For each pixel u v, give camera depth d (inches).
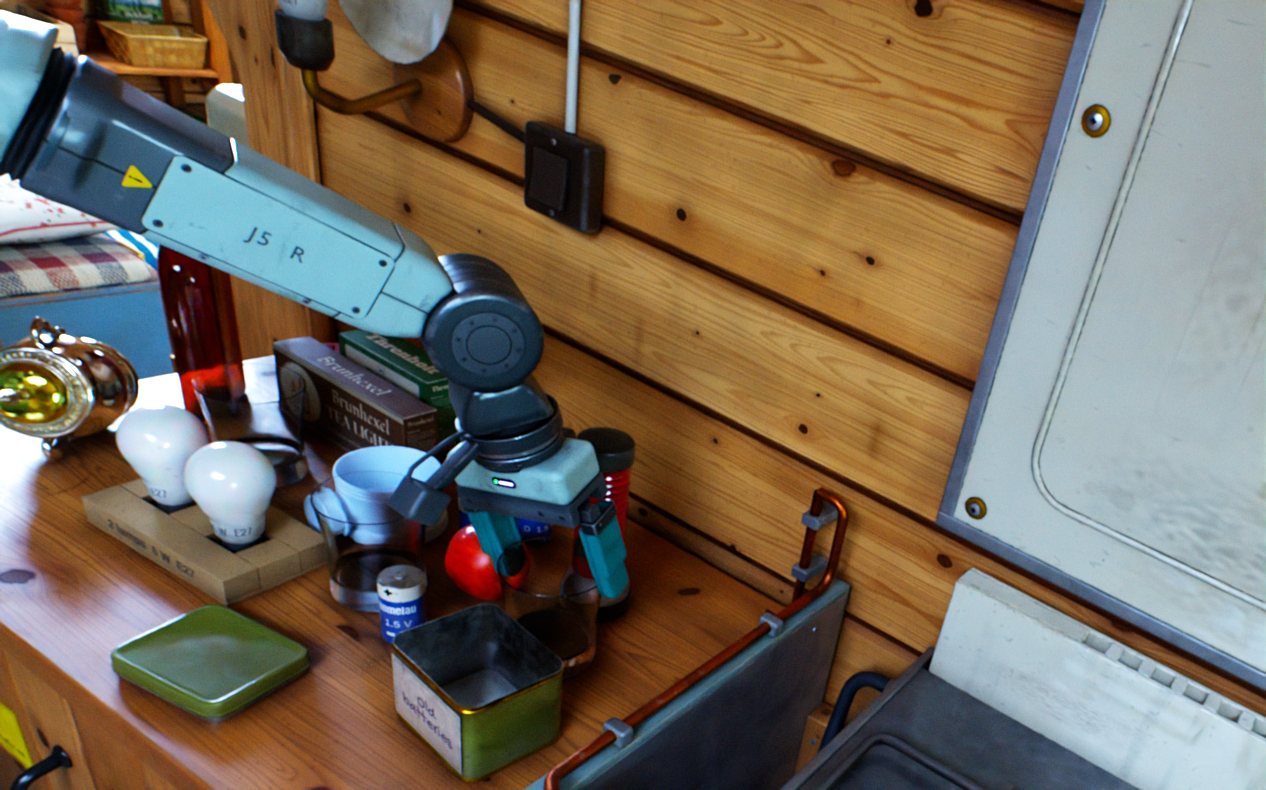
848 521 35.26
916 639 35.93
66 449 34.05
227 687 26.54
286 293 21.08
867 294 31.23
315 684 28.25
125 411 35.65
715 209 32.69
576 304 37.39
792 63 29.36
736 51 30.07
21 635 26.97
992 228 28.43
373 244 21.46
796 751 39.02
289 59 31.37
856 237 30.62
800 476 35.49
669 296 35.10
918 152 28.60
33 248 76.94
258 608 30.15
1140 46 24.15
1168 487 28.32
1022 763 30.09
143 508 31.10
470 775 26.70
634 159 33.44
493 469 26.31
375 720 27.73
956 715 31.19
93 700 25.90
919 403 31.94
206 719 26.20
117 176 18.37
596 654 32.42
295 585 31.41
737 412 35.73
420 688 26.37
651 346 36.44
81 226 78.47
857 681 35.08
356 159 39.99
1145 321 26.75
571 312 37.68
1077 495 29.80
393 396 36.86
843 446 34.07
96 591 29.01
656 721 27.72
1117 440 28.49
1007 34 26.14
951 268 29.53
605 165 34.12
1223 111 23.85
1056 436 29.35
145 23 148.12
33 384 31.37
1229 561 28.32
